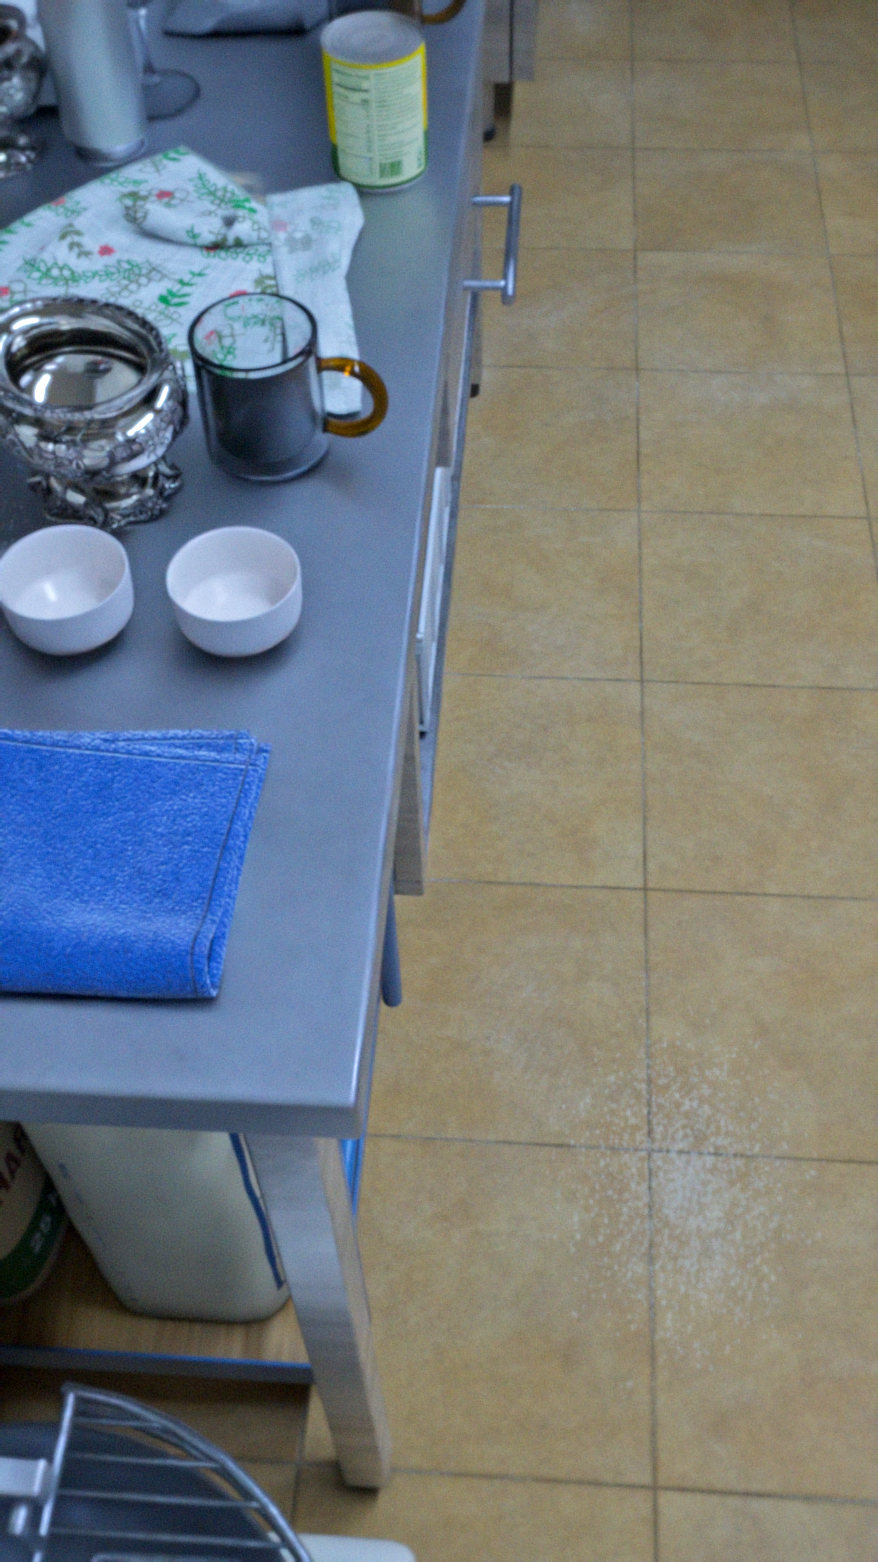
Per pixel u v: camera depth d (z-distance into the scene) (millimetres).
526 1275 1531
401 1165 1606
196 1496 938
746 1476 1411
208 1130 726
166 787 792
